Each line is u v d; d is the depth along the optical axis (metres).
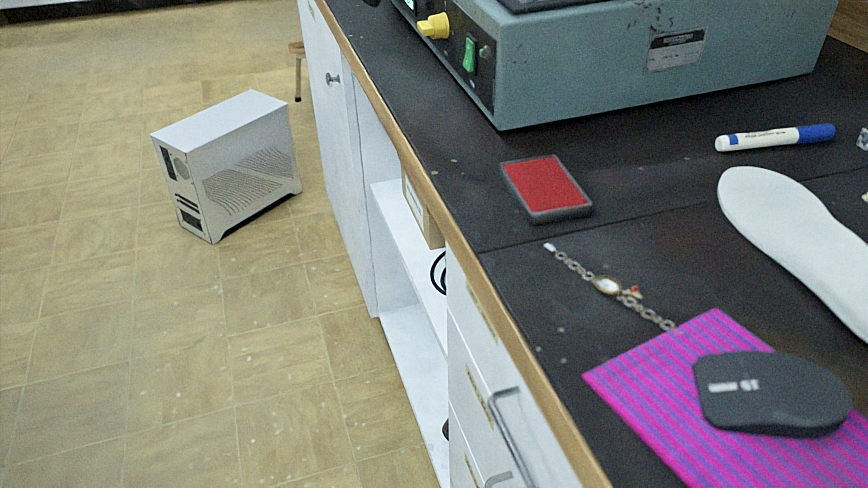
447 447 1.338
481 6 0.736
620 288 0.560
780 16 0.788
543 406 0.513
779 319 0.539
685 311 0.549
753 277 0.580
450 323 0.824
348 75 1.258
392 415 1.546
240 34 3.470
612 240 0.625
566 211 0.646
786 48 0.819
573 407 0.476
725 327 0.528
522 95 0.743
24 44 3.414
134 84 3.016
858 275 0.560
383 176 1.412
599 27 0.722
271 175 2.153
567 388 0.490
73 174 2.422
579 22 0.711
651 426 0.457
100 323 1.815
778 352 0.512
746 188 0.678
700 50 0.780
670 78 0.792
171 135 1.939
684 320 0.541
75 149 2.565
